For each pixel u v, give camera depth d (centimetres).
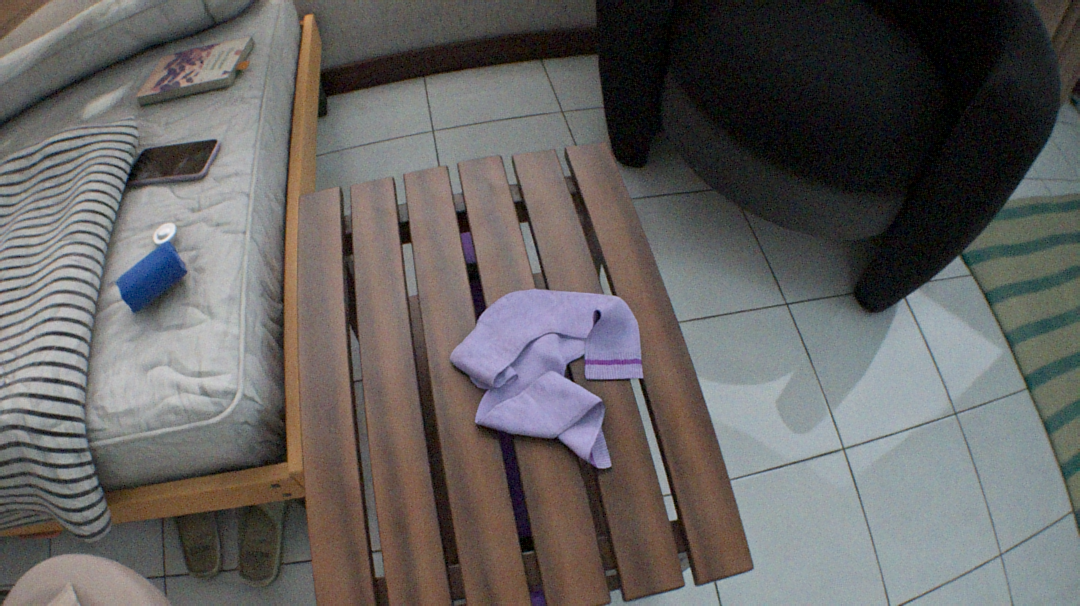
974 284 112.6
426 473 60.6
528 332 66.1
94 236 69.5
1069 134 141.8
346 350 66.9
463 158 130.1
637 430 61.6
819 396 103.0
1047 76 56.8
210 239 72.8
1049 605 80.7
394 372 65.4
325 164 132.0
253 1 99.3
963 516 91.0
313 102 111.5
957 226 77.3
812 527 93.0
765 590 89.3
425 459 61.2
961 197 73.9
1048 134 58.3
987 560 86.8
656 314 67.2
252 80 88.6
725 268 115.2
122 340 67.2
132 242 74.2
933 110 75.5
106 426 62.9
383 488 60.1
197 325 67.3
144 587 53.6
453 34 135.5
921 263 88.9
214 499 76.7
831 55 75.5
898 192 86.6
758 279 114.0
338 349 67.0
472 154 130.5
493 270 70.5
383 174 129.3
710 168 97.2
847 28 77.4
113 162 74.8
